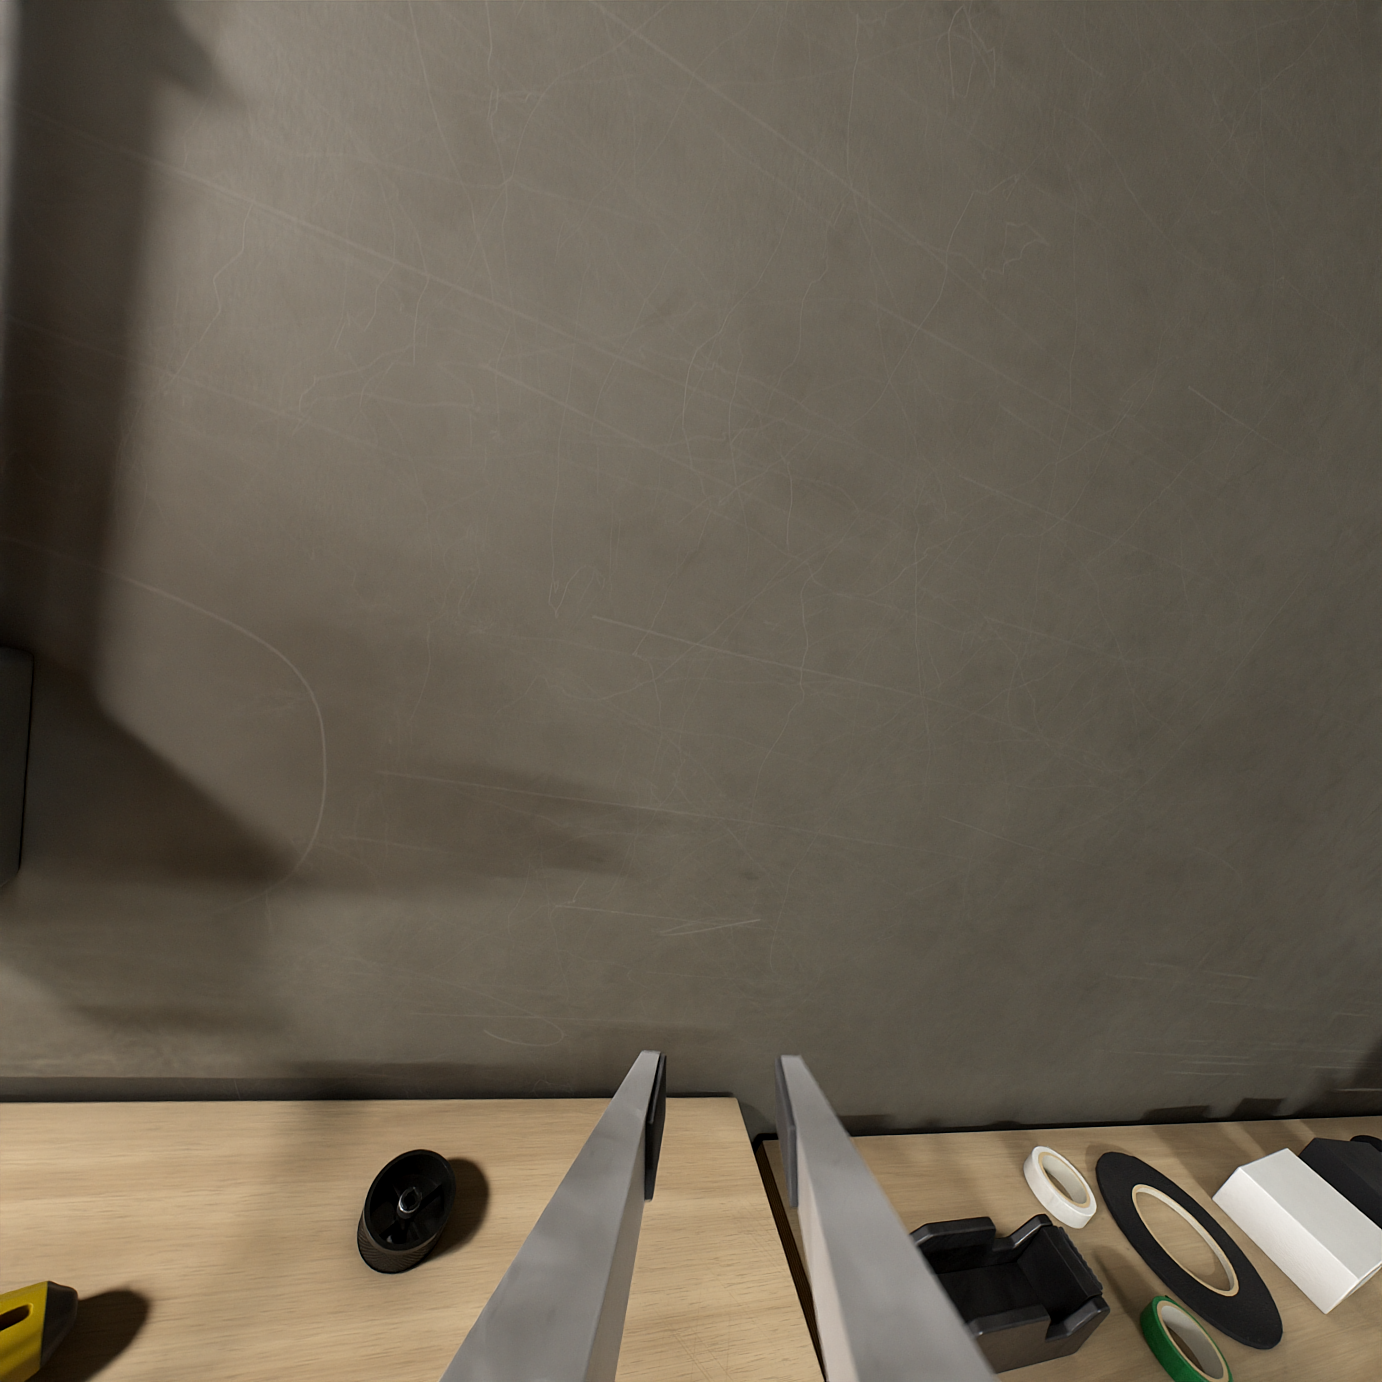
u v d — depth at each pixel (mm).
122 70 182
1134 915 505
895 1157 494
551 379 243
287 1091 335
